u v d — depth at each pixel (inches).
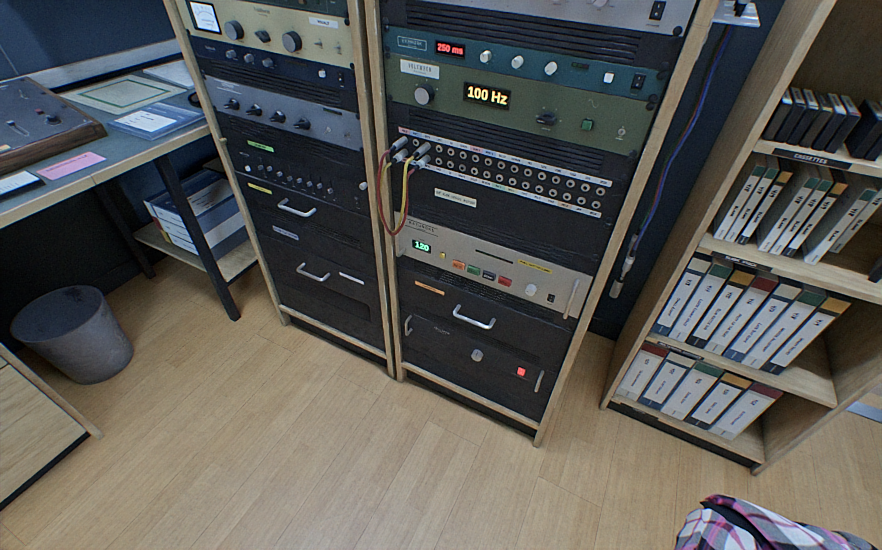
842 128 28.54
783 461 52.74
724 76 40.07
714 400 48.24
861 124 29.42
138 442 52.08
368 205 40.92
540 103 27.35
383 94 32.34
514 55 26.30
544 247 34.19
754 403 45.96
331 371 60.49
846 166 29.07
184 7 36.52
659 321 45.18
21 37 51.26
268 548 44.22
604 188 28.81
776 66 29.69
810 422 43.54
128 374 59.13
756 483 50.65
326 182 41.74
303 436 53.27
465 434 54.11
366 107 33.40
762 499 49.32
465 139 31.54
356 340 58.53
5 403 41.04
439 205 36.68
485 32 26.28
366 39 30.66
